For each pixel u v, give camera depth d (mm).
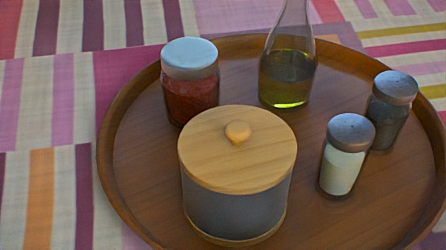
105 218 531
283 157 440
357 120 475
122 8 771
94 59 695
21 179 564
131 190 539
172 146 579
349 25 745
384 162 564
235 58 678
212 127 461
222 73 658
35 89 657
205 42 551
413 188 542
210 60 532
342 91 637
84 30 736
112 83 664
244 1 784
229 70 662
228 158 437
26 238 516
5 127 614
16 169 573
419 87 661
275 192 445
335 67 667
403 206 527
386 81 509
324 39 724
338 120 476
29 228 523
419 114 606
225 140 450
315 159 567
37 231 521
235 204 439
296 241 500
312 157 569
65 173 569
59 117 625
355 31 736
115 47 712
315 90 638
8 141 599
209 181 424
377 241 500
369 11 768
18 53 703
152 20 752
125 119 605
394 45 716
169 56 536
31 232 520
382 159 567
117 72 678
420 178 550
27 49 708
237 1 784
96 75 674
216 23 748
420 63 691
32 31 734
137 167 559
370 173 554
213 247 496
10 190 554
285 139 453
